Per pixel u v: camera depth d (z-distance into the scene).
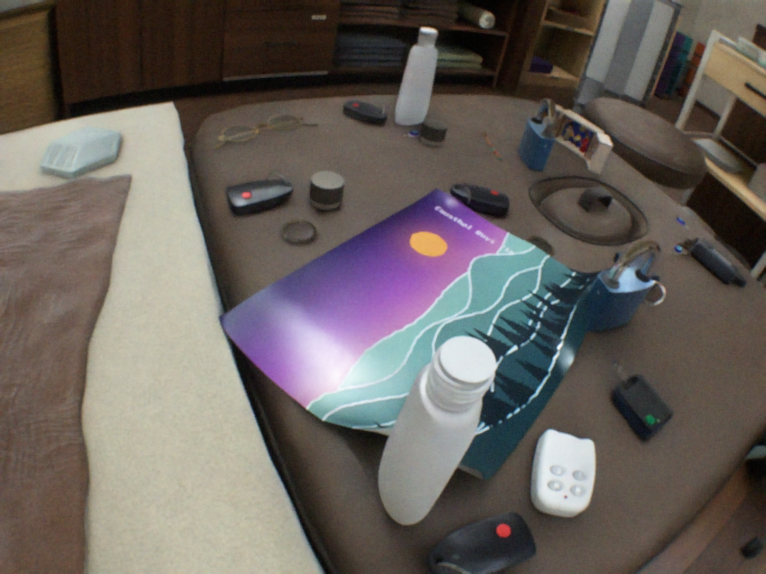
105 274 0.324
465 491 0.260
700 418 0.322
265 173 0.484
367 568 0.219
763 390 0.354
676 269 0.484
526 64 2.657
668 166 0.870
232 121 0.566
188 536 0.205
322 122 0.594
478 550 0.218
